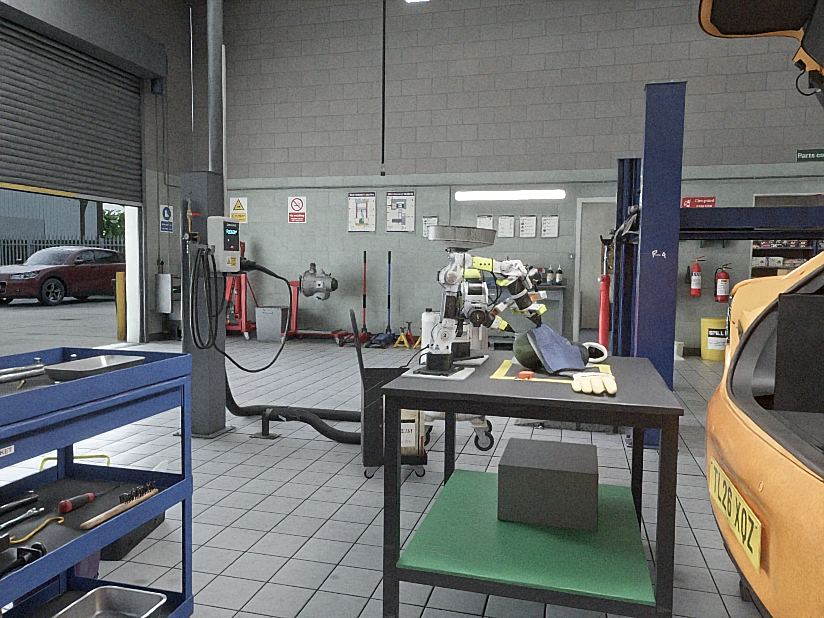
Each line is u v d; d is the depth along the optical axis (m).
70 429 1.393
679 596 2.244
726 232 5.587
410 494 3.187
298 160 9.597
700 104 8.108
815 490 1.189
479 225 8.933
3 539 1.444
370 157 9.298
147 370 1.625
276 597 2.199
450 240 3.858
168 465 3.603
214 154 4.314
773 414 1.950
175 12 9.548
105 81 8.106
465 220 8.988
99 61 7.998
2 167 6.722
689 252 8.247
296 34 9.481
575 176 8.559
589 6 8.383
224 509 2.971
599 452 3.949
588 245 11.776
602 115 8.421
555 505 2.248
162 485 1.863
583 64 8.445
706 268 8.206
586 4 8.391
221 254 4.078
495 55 8.739
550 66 8.556
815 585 1.134
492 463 3.699
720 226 4.111
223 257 4.093
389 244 9.303
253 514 2.915
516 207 8.789
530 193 8.529
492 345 4.172
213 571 2.379
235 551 2.543
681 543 2.672
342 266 9.519
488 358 2.554
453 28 8.865
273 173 9.719
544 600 1.844
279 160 9.680
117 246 20.311
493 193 8.660
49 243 20.998
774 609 1.316
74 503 1.680
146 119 8.971
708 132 8.103
